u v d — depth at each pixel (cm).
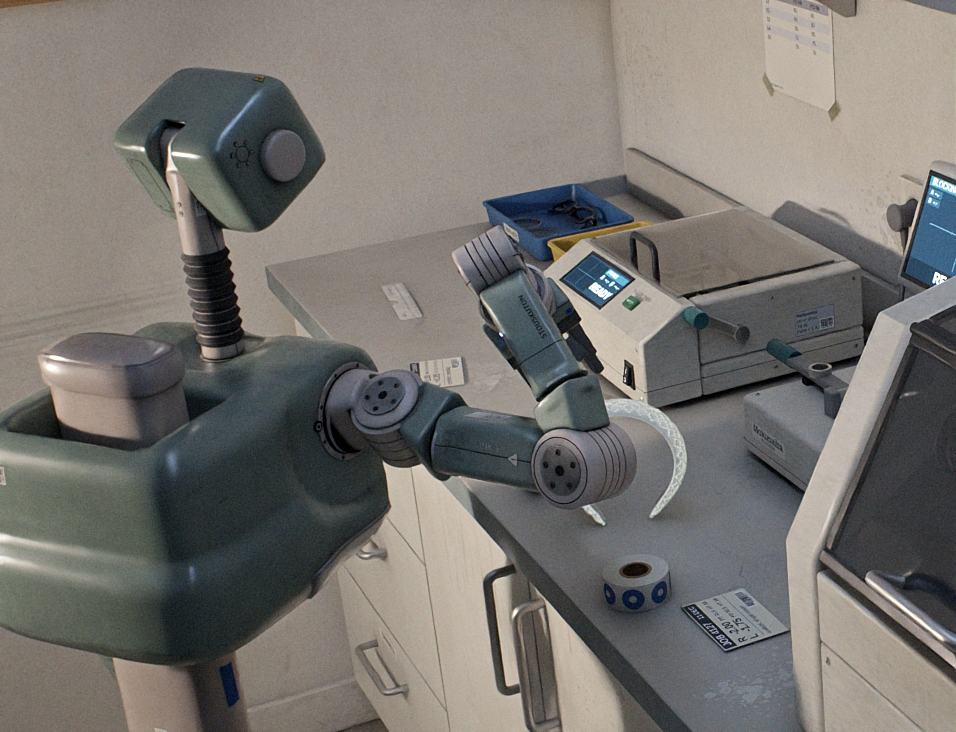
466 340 254.3
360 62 291.0
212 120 163.5
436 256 289.0
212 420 159.6
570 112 311.7
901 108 232.6
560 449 157.7
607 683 191.4
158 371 157.8
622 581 182.3
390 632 284.3
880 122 238.1
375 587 286.0
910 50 227.4
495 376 241.6
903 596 132.5
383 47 292.0
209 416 160.2
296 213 293.8
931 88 225.2
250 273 293.2
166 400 159.7
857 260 252.4
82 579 157.9
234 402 162.9
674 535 197.3
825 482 149.8
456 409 166.8
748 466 212.5
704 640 176.8
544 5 303.2
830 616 147.8
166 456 154.4
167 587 155.4
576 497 157.6
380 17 290.2
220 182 163.1
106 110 274.2
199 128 163.2
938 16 220.0
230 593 158.1
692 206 293.5
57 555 159.6
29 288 277.0
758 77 266.1
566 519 202.0
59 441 157.9
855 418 148.6
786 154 263.9
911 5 224.8
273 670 318.0
